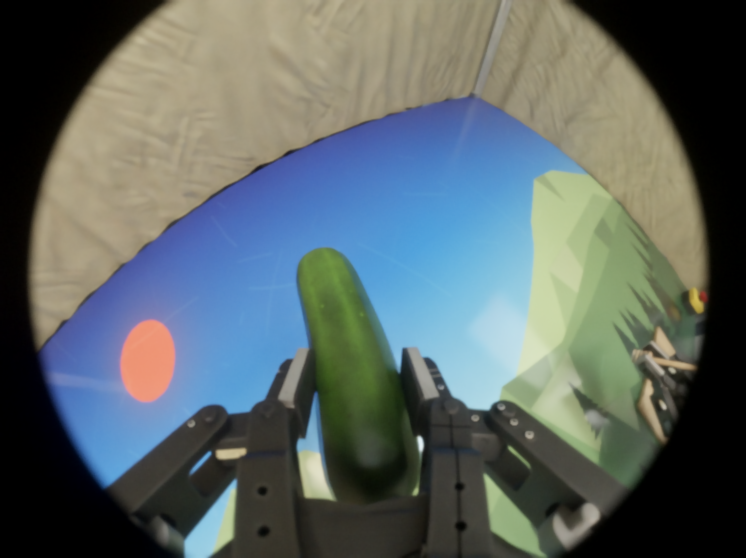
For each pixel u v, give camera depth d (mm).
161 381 291
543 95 596
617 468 229
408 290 389
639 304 395
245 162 476
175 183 379
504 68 638
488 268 415
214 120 348
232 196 471
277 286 382
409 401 88
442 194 493
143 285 365
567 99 540
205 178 433
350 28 353
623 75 332
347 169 514
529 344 352
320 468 263
